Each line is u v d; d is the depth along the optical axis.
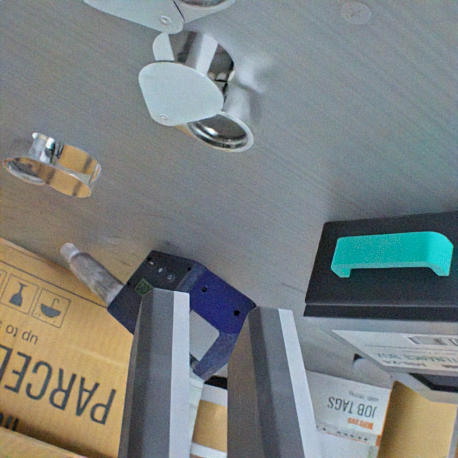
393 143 0.200
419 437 0.413
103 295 0.380
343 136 0.205
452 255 0.216
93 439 0.474
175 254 0.376
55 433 0.460
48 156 0.284
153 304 0.112
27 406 0.454
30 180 0.299
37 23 0.196
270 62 0.181
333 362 0.517
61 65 0.217
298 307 0.400
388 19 0.150
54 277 0.487
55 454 0.370
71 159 0.287
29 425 0.452
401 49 0.159
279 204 0.268
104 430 0.480
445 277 0.214
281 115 0.205
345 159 0.218
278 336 0.114
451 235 0.221
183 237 0.344
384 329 0.234
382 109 0.185
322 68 0.176
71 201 0.346
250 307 0.331
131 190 0.304
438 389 0.306
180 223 0.325
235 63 0.187
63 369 0.475
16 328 0.463
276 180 0.249
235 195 0.274
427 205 0.230
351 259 0.232
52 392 0.466
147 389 0.094
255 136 0.223
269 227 0.295
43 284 0.481
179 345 0.105
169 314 0.111
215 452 0.744
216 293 0.345
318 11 0.156
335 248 0.257
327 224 0.267
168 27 0.158
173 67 0.174
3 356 0.454
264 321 0.116
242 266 0.358
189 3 0.149
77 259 0.403
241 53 0.181
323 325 0.254
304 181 0.243
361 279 0.240
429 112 0.179
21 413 0.451
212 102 0.185
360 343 0.262
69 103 0.241
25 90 0.242
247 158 0.240
